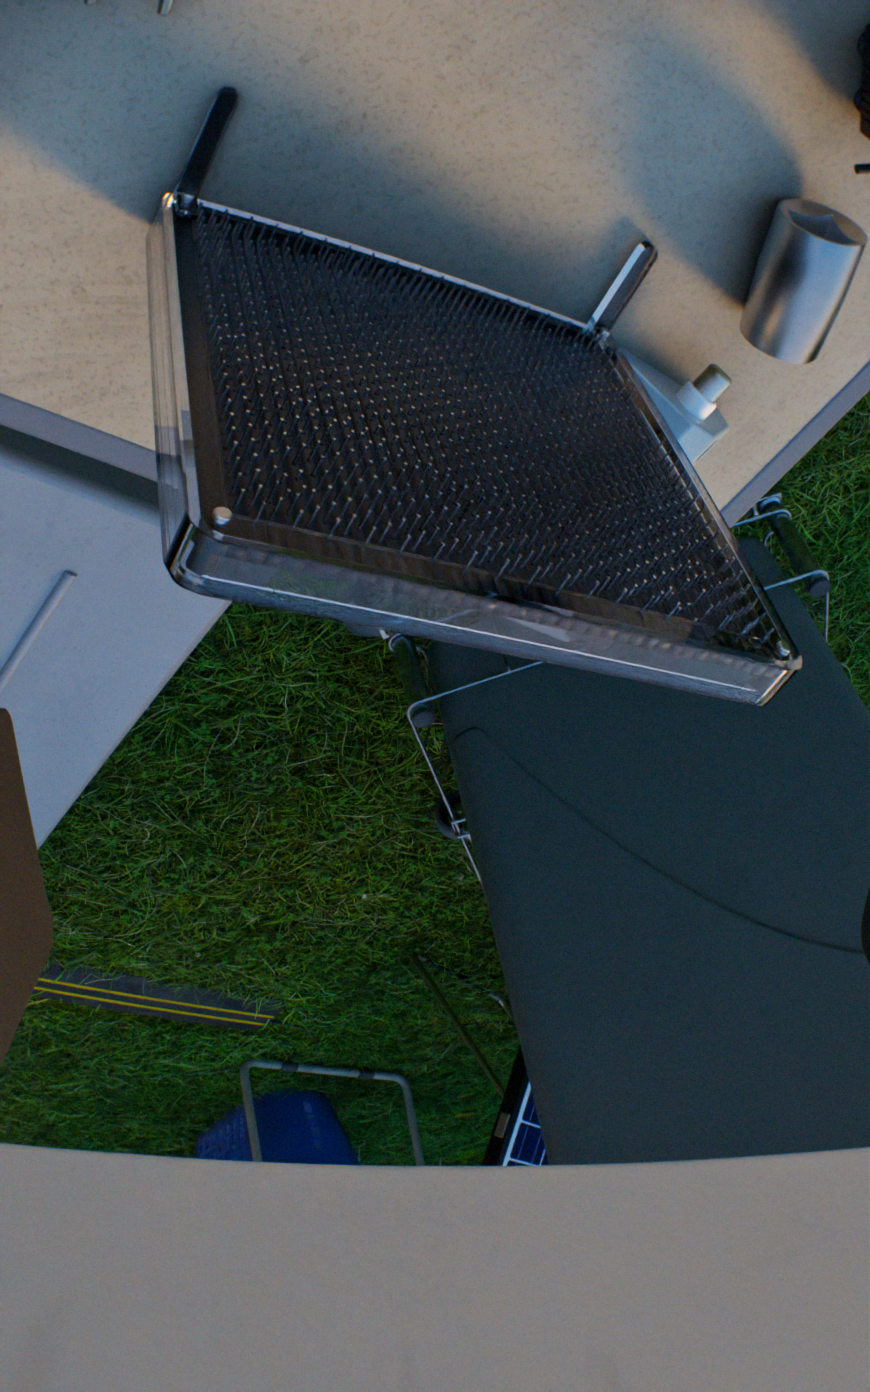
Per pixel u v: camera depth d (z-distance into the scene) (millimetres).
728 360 379
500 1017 2427
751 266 351
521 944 1083
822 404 402
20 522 454
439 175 309
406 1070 2598
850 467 1425
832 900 1024
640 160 315
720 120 308
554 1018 1027
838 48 292
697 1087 946
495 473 266
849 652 1743
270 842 1768
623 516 281
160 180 292
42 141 274
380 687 1558
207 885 1810
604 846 1116
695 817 1115
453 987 2292
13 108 265
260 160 294
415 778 1753
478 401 286
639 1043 987
